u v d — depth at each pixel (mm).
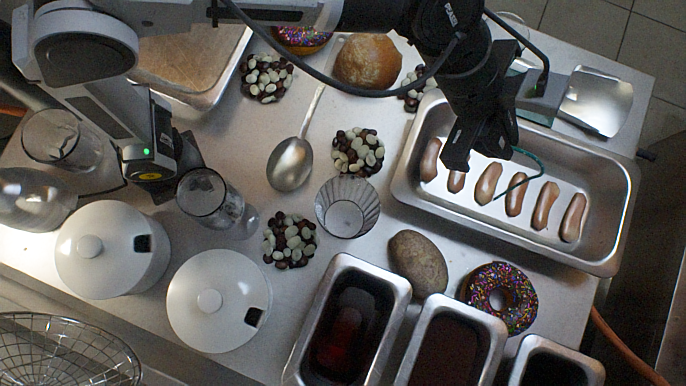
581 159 654
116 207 564
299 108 711
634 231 889
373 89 692
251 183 683
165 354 605
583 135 710
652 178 901
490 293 619
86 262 540
